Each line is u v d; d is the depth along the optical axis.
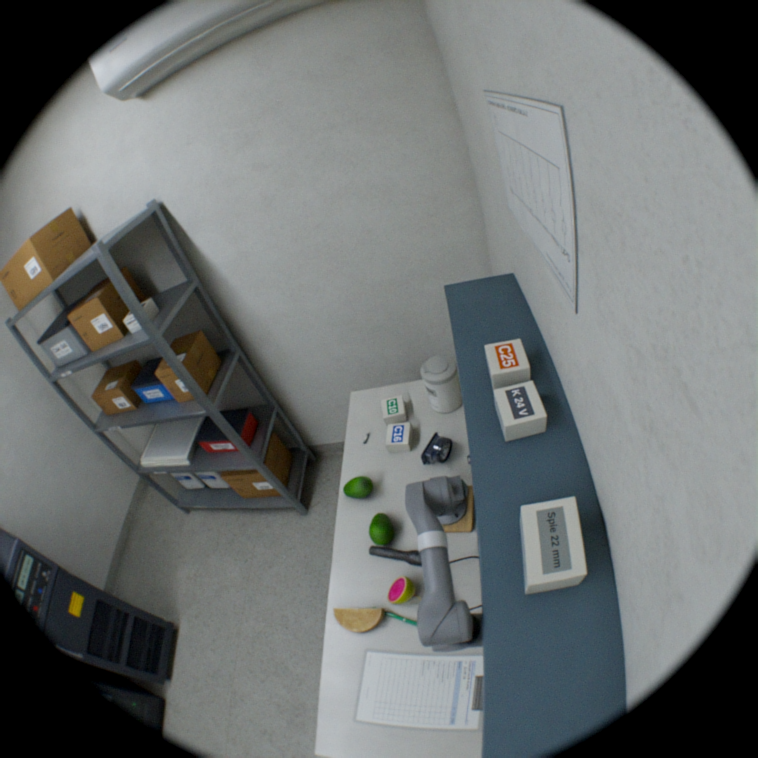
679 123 0.137
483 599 0.452
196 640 1.632
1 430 1.427
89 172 1.150
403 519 1.045
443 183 1.258
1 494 1.309
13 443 1.508
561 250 0.498
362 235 1.426
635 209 0.249
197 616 1.758
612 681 0.286
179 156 1.168
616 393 0.395
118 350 1.288
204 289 1.577
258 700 1.316
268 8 0.700
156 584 1.971
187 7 0.605
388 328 1.736
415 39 0.874
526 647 0.377
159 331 1.260
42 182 1.125
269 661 1.495
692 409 0.218
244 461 1.826
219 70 0.935
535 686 0.328
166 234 1.345
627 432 0.369
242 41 0.861
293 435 2.228
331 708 0.665
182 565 2.057
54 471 1.808
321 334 1.777
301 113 1.084
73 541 1.785
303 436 2.338
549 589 0.422
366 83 1.004
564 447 0.584
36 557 0.980
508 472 0.589
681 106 0.125
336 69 0.966
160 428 2.154
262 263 1.522
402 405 1.303
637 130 0.192
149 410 1.663
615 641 0.329
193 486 2.316
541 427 0.611
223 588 1.884
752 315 0.129
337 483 2.257
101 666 1.023
